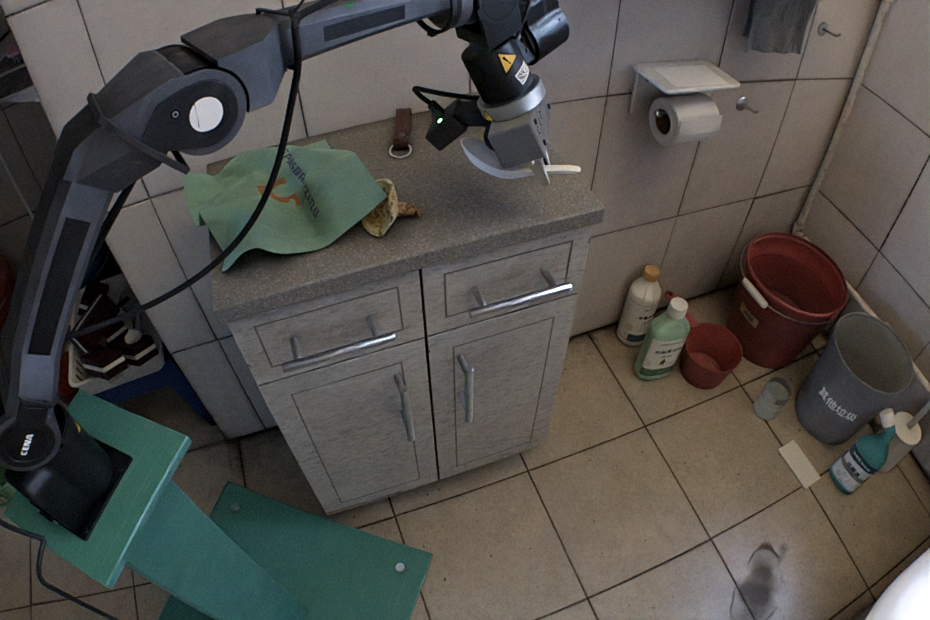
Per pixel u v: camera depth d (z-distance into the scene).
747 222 1.333
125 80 0.313
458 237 0.634
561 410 1.295
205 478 1.192
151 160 0.318
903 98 0.941
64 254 0.320
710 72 0.863
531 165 0.578
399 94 0.787
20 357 0.331
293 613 0.929
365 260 0.613
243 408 1.188
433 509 1.149
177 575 0.563
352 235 0.640
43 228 0.305
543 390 0.969
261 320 0.624
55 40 0.532
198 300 0.931
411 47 0.737
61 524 0.417
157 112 0.299
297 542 1.090
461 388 0.872
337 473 0.939
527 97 0.516
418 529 1.121
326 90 0.742
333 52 0.704
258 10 0.359
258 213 0.438
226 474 1.200
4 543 1.049
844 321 1.132
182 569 0.572
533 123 0.517
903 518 1.049
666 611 0.989
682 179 1.131
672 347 1.240
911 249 1.049
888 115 0.999
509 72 0.502
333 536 1.100
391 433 0.901
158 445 0.494
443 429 0.948
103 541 0.429
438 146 0.585
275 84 0.351
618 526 1.111
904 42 0.883
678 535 1.089
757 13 0.786
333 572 1.051
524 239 0.658
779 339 1.241
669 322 1.191
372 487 1.021
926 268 1.017
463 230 0.641
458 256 0.642
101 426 0.506
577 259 0.739
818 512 1.090
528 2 0.470
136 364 1.007
